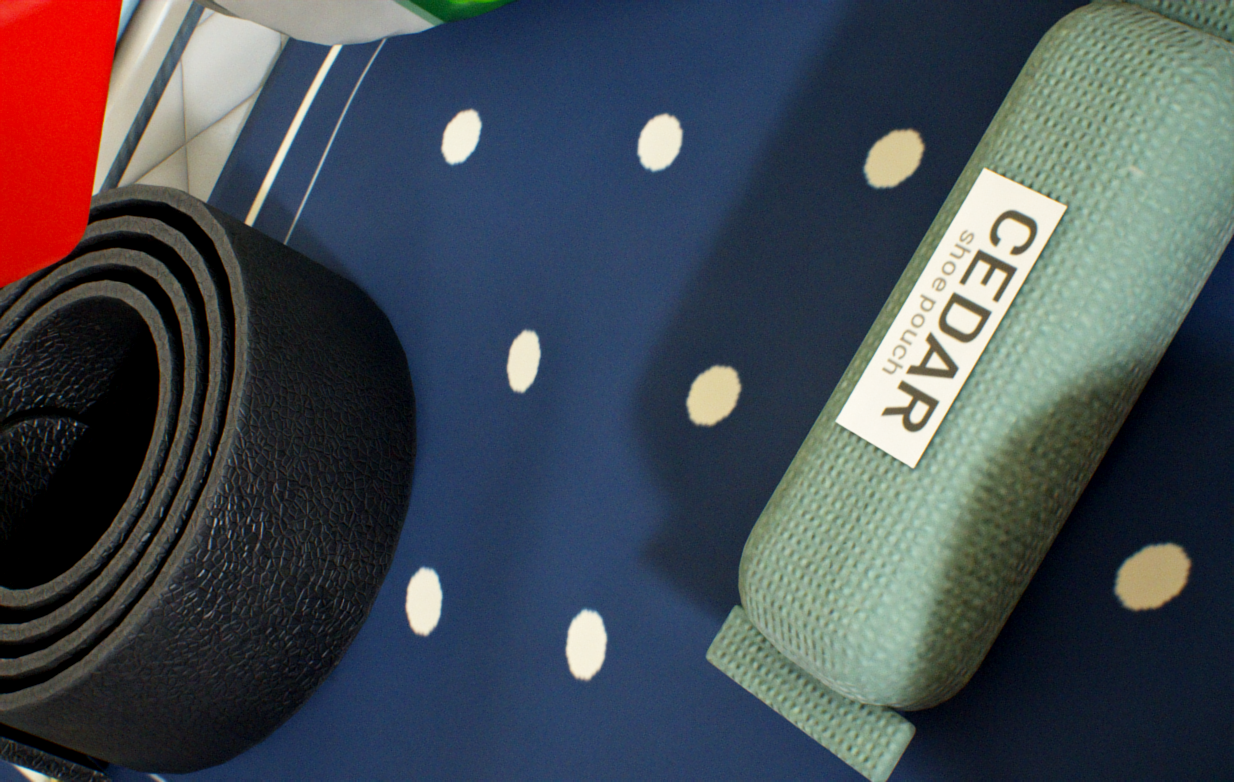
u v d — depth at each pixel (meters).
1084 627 0.317
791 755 0.339
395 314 0.422
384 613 0.397
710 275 0.379
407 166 0.433
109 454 0.436
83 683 0.382
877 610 0.309
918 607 0.309
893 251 0.359
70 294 0.418
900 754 0.313
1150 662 0.309
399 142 0.436
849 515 0.315
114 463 0.437
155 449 0.389
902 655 0.310
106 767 0.429
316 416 0.390
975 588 0.311
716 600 0.356
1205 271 0.315
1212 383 0.318
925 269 0.321
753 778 0.341
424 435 0.407
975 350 0.311
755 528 0.326
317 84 0.457
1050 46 0.322
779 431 0.359
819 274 0.366
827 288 0.364
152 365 0.433
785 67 0.385
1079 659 0.316
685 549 0.362
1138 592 0.314
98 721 0.391
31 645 0.394
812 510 0.319
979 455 0.309
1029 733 0.317
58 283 0.422
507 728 0.372
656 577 0.364
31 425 0.426
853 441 0.319
